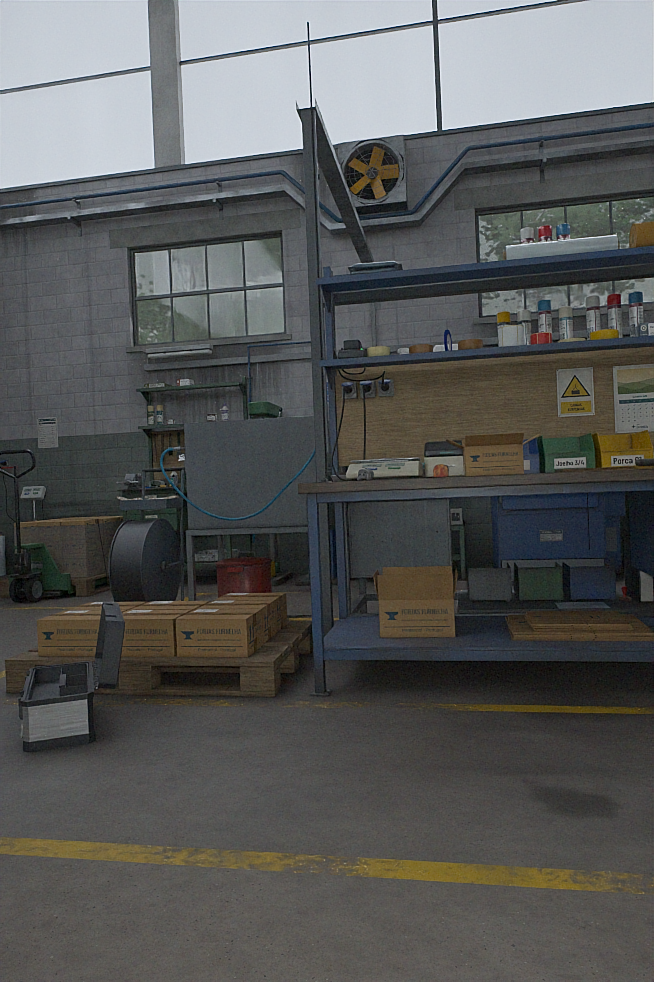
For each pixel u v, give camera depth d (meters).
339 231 6.462
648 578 3.446
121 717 2.616
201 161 6.951
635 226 3.011
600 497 5.323
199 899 1.430
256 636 2.995
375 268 3.228
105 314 7.019
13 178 7.332
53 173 7.247
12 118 7.326
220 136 6.912
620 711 2.454
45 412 7.154
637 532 3.026
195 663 2.851
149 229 6.918
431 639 2.848
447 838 1.633
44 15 7.245
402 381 3.404
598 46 6.256
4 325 7.227
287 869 1.529
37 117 7.273
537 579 3.596
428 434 3.384
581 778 1.926
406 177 6.424
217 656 2.894
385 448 3.423
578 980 1.157
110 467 7.029
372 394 3.398
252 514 3.726
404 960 1.222
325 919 1.347
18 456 7.216
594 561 5.332
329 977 1.188
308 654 3.477
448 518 3.495
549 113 6.340
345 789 1.918
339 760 2.122
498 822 1.699
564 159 6.085
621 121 6.106
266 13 6.812
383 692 2.794
